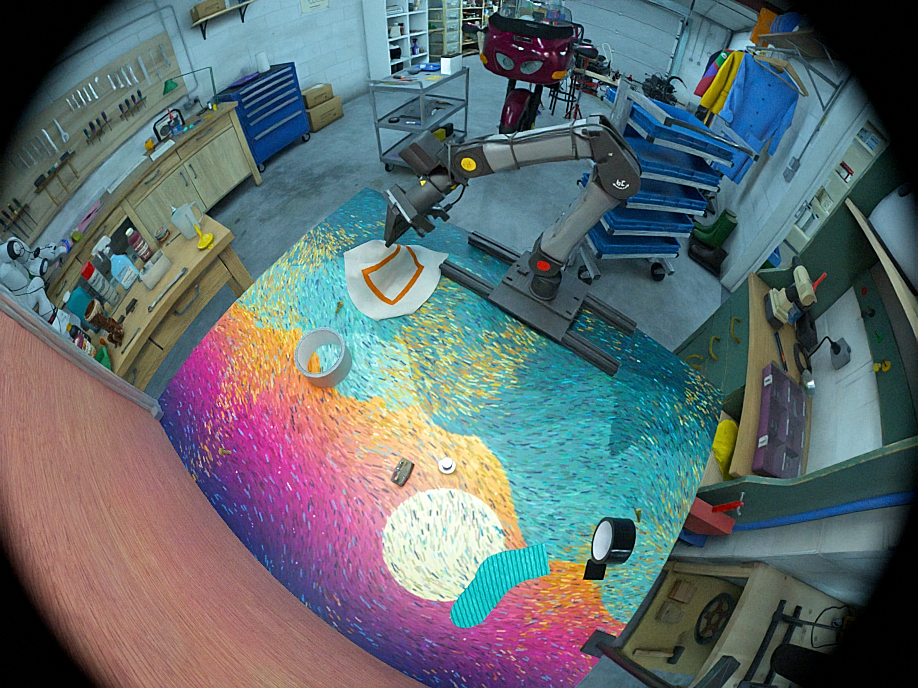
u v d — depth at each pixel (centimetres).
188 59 122.8
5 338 14.2
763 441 52.5
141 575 19.7
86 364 38.7
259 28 154.2
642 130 94.9
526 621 47.4
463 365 71.6
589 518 56.7
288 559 52.3
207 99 172.0
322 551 53.7
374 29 244.2
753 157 82.2
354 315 77.2
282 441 63.6
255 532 54.2
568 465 61.9
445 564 53.5
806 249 58.0
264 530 54.6
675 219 151.4
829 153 58.9
